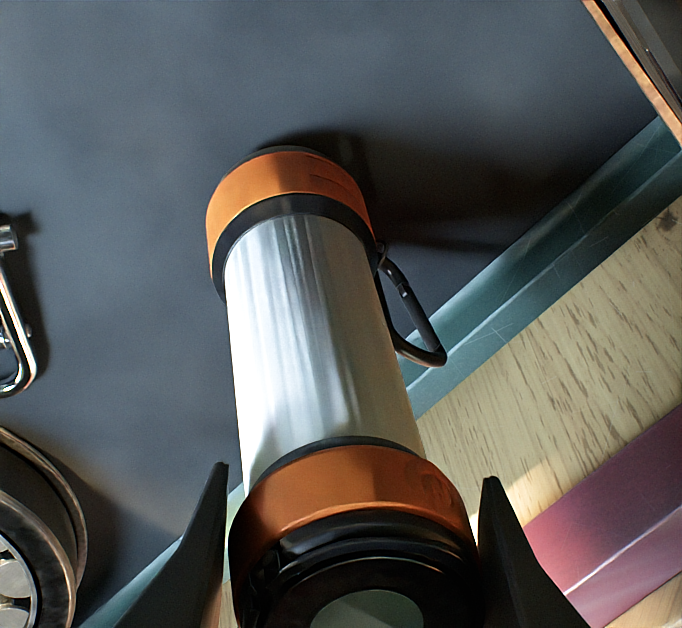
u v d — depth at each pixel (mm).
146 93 371
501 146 396
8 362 417
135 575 478
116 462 447
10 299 392
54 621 448
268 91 376
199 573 250
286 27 365
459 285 423
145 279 406
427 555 258
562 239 408
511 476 474
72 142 377
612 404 456
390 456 273
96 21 357
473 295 425
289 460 277
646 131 401
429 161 396
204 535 259
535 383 491
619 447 443
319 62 373
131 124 376
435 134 391
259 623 265
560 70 384
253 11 362
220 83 372
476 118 390
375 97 381
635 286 479
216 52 367
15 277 400
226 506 279
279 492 269
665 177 392
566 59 382
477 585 265
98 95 370
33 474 435
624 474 421
